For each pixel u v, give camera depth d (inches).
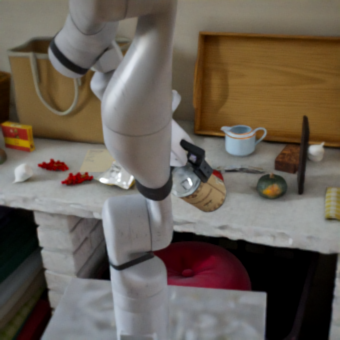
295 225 53.14
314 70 66.09
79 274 65.98
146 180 32.23
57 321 45.99
